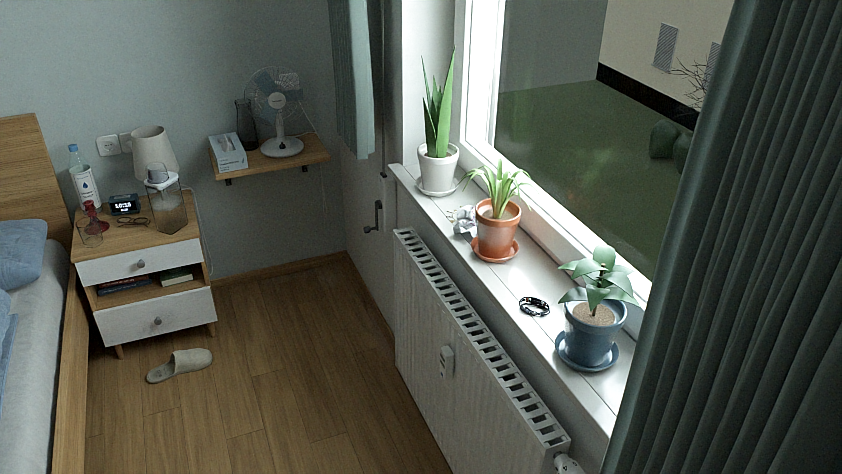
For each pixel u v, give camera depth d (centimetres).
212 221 275.3
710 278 68.3
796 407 62.0
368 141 201.8
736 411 69.2
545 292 148.4
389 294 252.9
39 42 212.7
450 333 168.0
